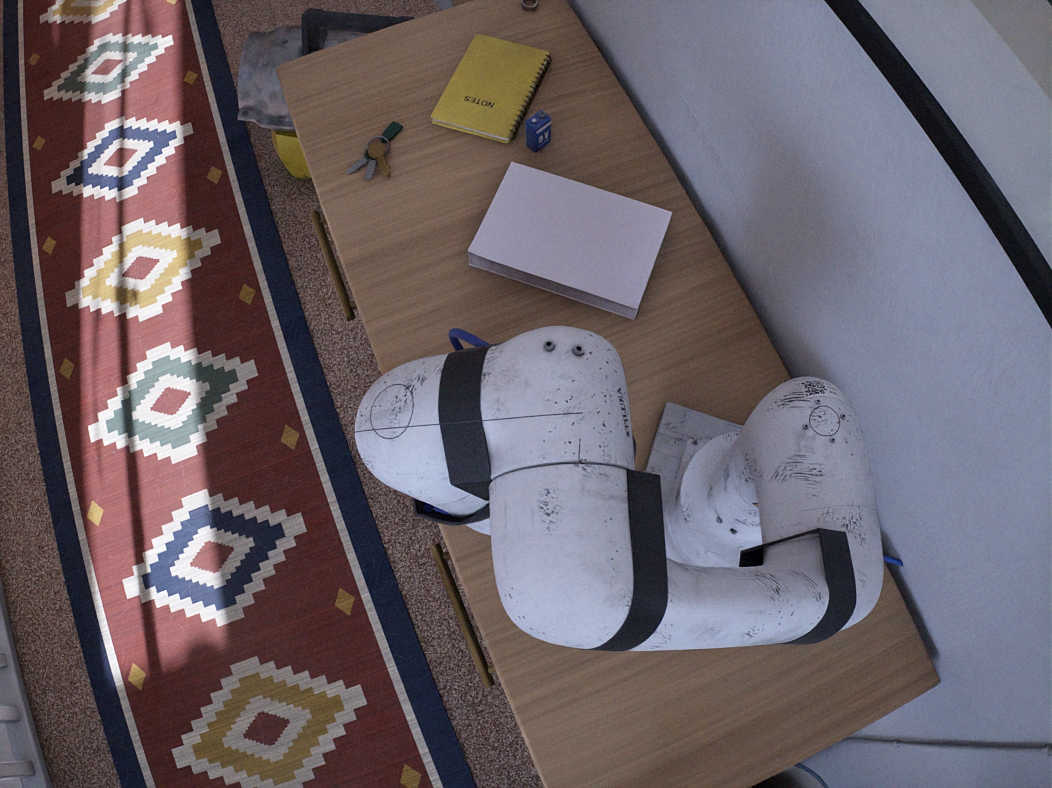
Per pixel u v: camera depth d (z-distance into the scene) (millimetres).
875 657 746
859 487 512
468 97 977
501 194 910
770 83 696
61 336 1772
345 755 1450
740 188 837
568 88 994
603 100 987
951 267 553
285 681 1500
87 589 1564
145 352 1752
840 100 606
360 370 1731
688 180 957
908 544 754
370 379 1724
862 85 570
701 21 766
